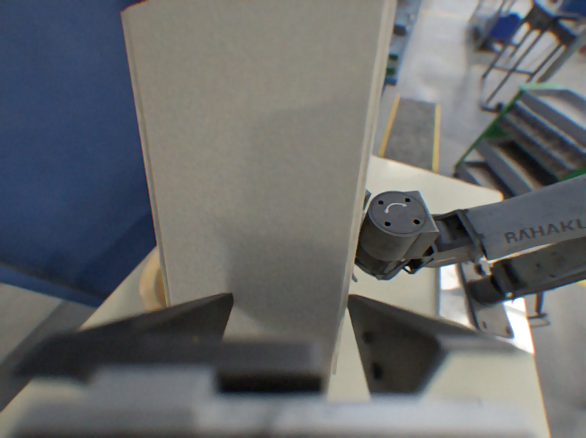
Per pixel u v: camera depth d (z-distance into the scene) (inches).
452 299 19.58
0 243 25.02
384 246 8.82
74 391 15.24
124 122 32.70
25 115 23.39
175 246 6.47
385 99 114.60
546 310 54.19
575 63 158.92
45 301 25.95
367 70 3.23
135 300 18.85
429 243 8.62
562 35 77.14
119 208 36.64
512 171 60.68
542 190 8.82
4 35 20.55
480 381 16.70
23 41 21.65
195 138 5.04
